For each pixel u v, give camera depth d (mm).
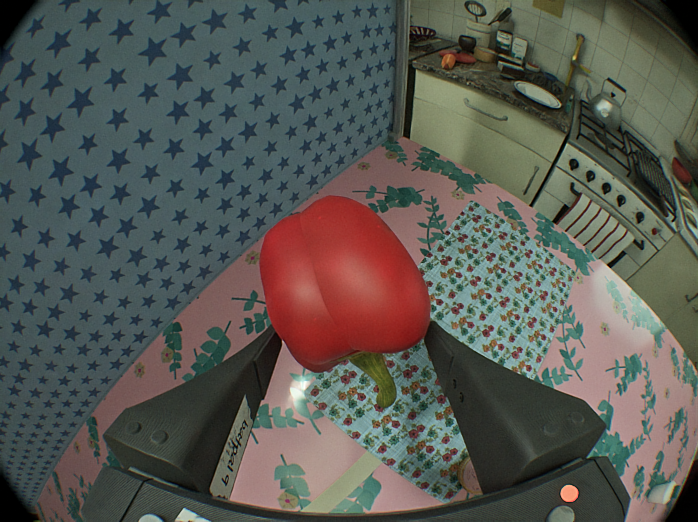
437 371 107
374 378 123
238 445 67
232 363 87
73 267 220
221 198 376
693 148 401
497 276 430
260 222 473
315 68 353
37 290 176
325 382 363
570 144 660
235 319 419
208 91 259
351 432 325
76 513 157
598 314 373
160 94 214
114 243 263
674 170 533
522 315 391
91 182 200
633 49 416
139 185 258
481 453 60
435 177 558
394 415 334
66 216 188
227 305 432
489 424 59
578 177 710
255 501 270
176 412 55
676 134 474
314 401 349
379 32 384
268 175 424
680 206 455
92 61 123
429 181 552
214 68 243
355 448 314
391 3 347
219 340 401
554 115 655
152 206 288
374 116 538
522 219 492
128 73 167
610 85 666
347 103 455
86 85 135
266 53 279
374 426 328
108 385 337
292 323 103
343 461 305
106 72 145
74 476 220
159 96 214
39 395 191
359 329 97
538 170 844
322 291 104
